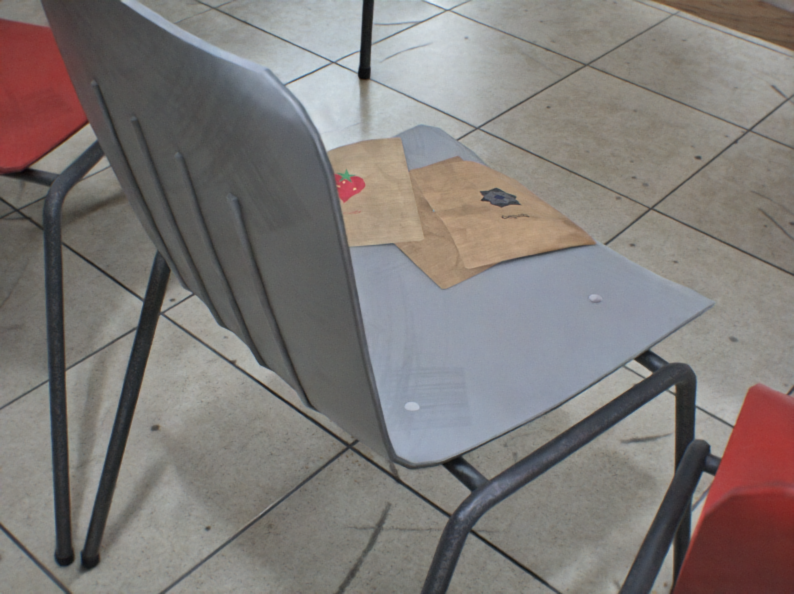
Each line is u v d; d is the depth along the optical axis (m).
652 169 1.979
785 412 0.828
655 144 2.052
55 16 0.737
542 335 0.907
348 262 0.579
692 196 1.911
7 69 1.252
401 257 0.993
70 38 0.731
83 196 1.835
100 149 1.136
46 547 1.253
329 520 1.303
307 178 0.545
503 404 0.835
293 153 0.539
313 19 2.436
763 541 0.351
